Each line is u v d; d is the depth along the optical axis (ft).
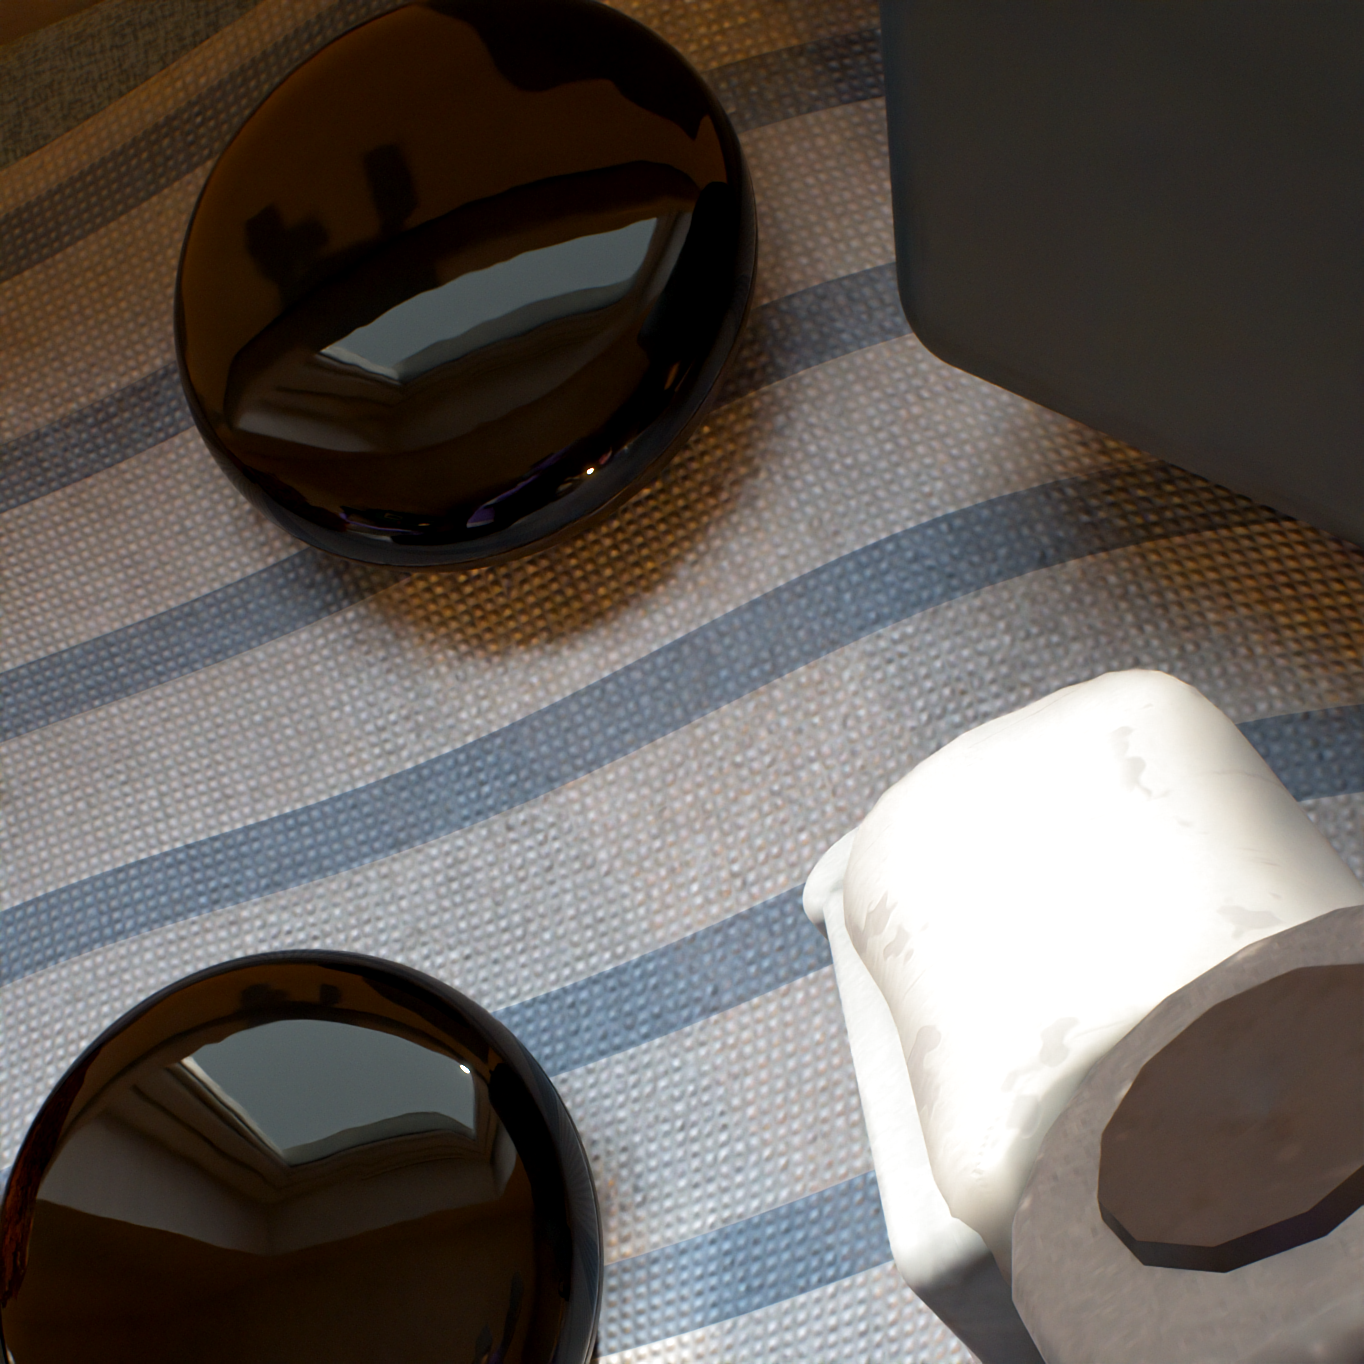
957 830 0.188
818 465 0.741
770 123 0.770
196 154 0.840
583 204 0.704
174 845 0.786
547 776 0.750
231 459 0.745
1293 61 0.458
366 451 0.716
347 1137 0.670
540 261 0.703
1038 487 0.716
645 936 0.729
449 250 0.711
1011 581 0.713
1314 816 0.671
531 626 0.762
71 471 0.833
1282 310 0.525
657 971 0.725
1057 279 0.567
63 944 0.793
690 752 0.736
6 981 0.799
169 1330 0.673
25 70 0.879
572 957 0.735
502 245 0.707
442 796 0.760
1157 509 0.703
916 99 0.541
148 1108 0.694
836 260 0.753
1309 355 0.532
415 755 0.766
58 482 0.834
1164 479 0.704
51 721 0.815
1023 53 0.505
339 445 0.719
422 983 0.694
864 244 0.751
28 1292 0.699
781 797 0.724
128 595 0.815
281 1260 0.665
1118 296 0.558
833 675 0.726
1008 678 0.708
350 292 0.721
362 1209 0.662
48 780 0.810
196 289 0.752
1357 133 0.464
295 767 0.778
